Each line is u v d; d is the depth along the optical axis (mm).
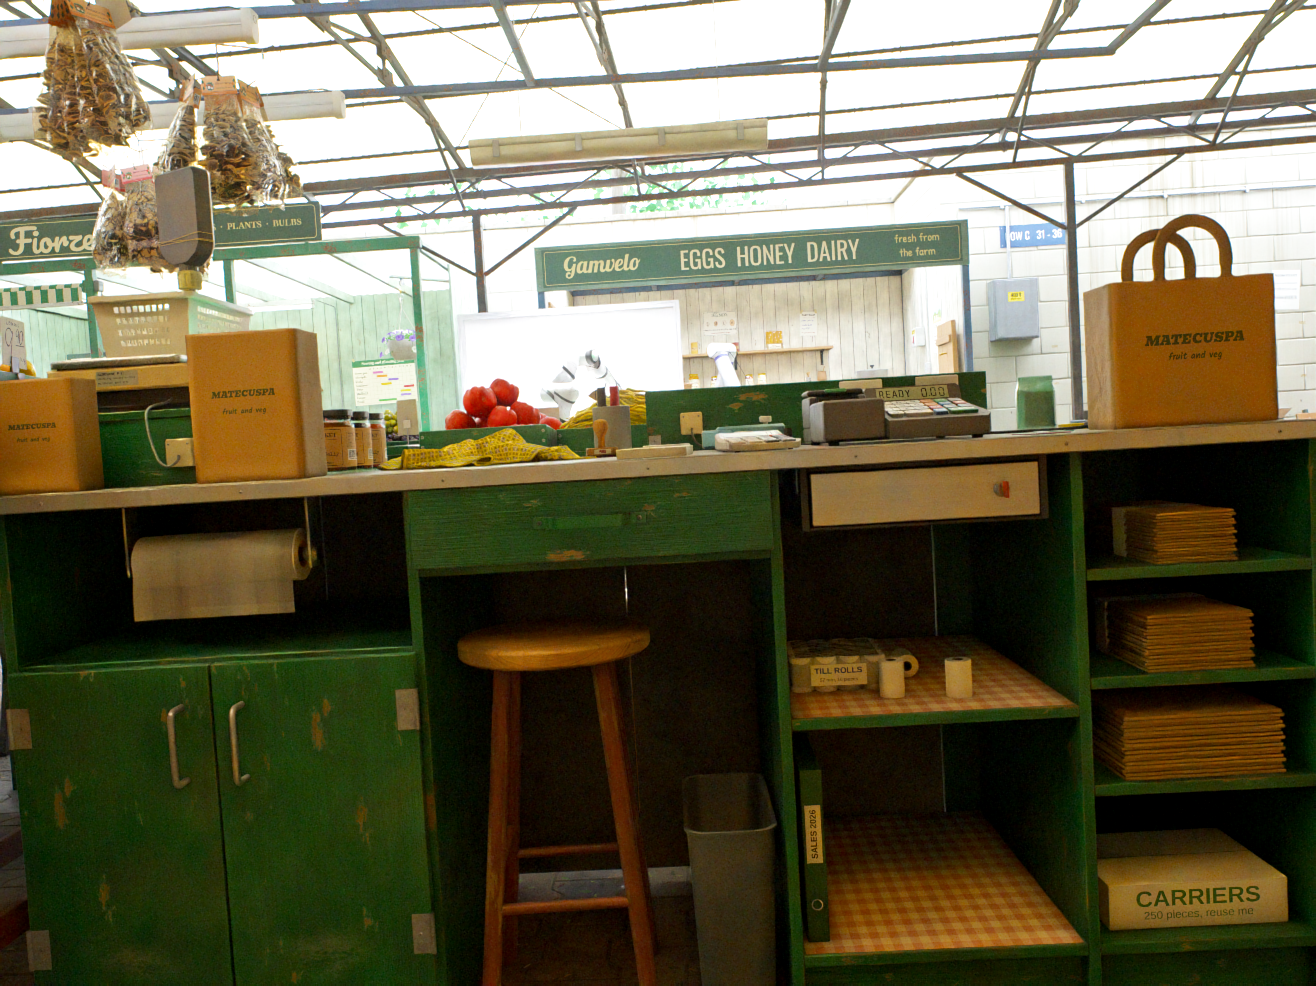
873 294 9087
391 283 8775
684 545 1503
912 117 6960
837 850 1931
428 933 1543
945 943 1562
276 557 1560
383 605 1984
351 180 7362
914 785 2095
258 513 2108
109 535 1830
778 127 7016
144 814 1549
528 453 1739
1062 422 8049
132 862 1553
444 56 6101
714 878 1564
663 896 2056
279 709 1534
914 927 1617
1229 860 1630
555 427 3046
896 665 1613
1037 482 1498
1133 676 1513
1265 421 1484
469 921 1728
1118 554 1635
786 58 6207
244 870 1548
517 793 1778
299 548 1593
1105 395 1595
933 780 2093
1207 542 1511
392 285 8806
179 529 2082
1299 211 7916
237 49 5966
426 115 6524
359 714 1531
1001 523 1845
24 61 6032
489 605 2050
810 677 1684
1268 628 1620
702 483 1498
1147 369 1559
